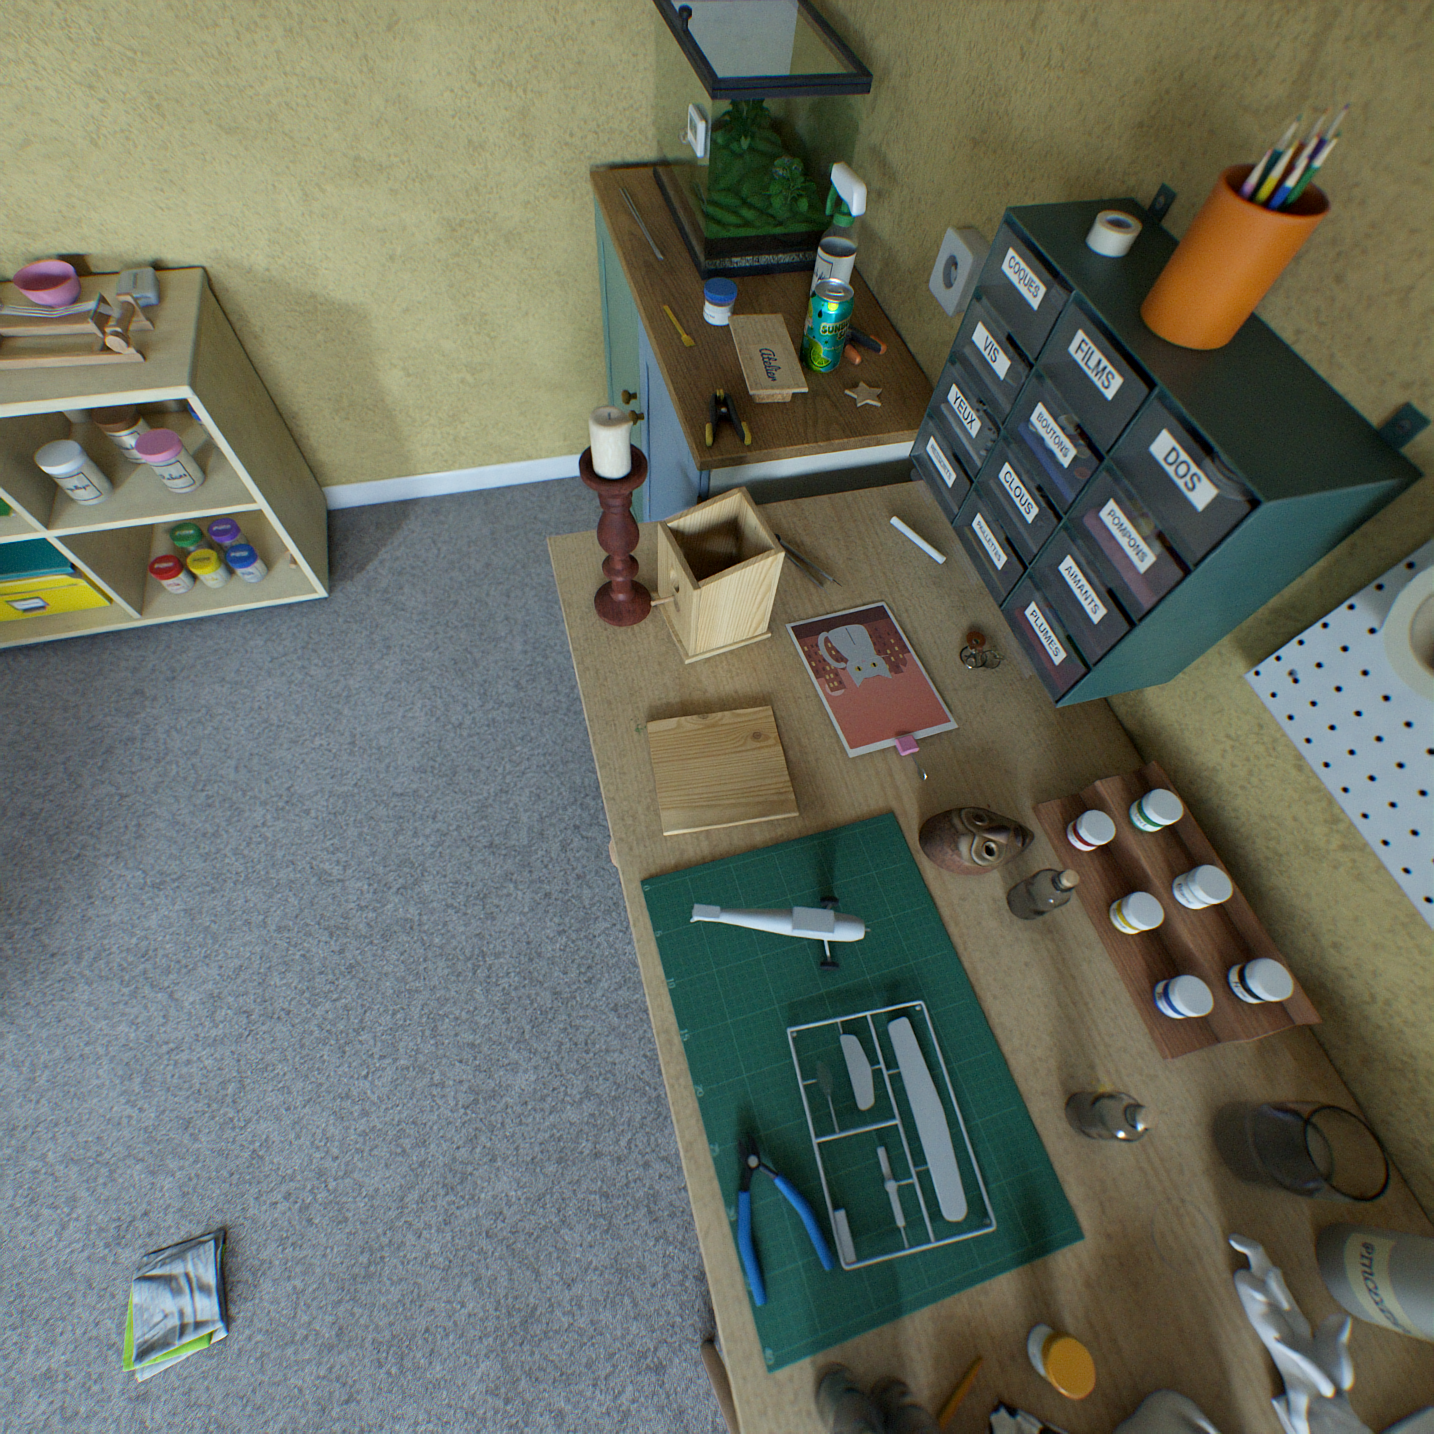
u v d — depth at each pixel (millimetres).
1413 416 522
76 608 1643
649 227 1277
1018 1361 562
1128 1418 549
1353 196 532
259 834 1477
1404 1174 645
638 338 1251
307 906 1412
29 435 1402
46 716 1576
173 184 1257
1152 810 710
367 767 1565
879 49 1063
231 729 1589
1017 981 706
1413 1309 529
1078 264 638
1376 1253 563
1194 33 618
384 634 1740
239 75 1159
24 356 1185
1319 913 673
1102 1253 600
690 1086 642
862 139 1157
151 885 1412
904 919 726
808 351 1074
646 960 693
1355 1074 671
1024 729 852
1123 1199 620
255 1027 1301
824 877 743
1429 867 554
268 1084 1258
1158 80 658
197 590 1698
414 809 1525
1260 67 574
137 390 1185
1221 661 718
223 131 1213
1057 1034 684
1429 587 487
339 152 1279
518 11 1180
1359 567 579
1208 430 533
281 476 1580
